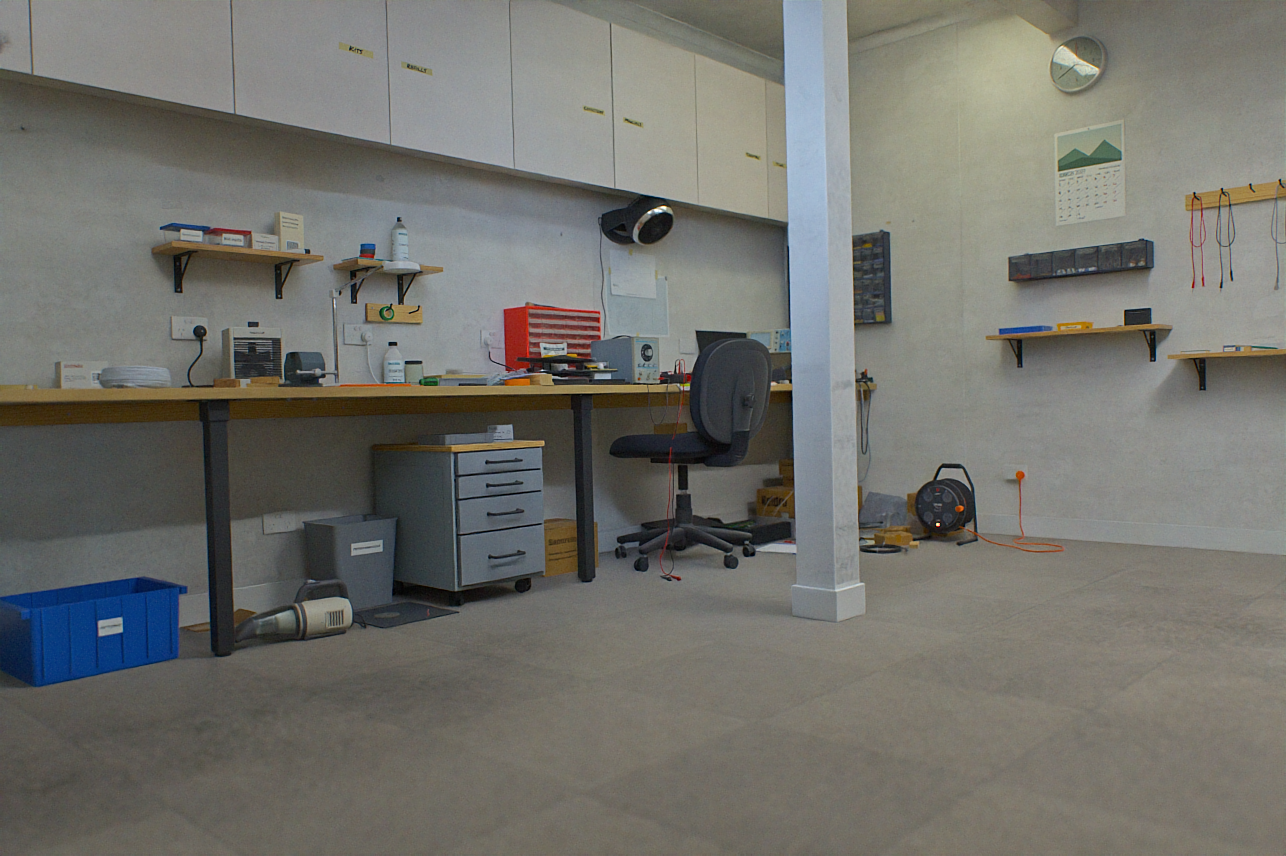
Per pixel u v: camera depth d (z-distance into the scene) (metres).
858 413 5.297
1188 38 4.146
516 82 3.839
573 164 4.054
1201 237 4.138
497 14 3.773
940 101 4.915
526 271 4.231
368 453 3.678
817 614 3.029
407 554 3.501
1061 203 4.523
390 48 3.434
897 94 5.075
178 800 1.739
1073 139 4.476
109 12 2.780
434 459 3.369
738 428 3.969
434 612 3.269
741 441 3.981
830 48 2.988
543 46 3.939
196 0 2.954
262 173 3.388
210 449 2.738
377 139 3.396
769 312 5.490
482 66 3.721
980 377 4.822
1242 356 3.994
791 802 1.658
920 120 4.992
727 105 4.784
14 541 2.849
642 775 1.797
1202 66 4.113
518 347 4.074
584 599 3.445
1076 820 1.559
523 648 2.768
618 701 2.249
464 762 1.888
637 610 3.237
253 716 2.211
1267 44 3.952
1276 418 3.975
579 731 2.049
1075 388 4.513
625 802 1.677
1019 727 2.001
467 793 1.735
